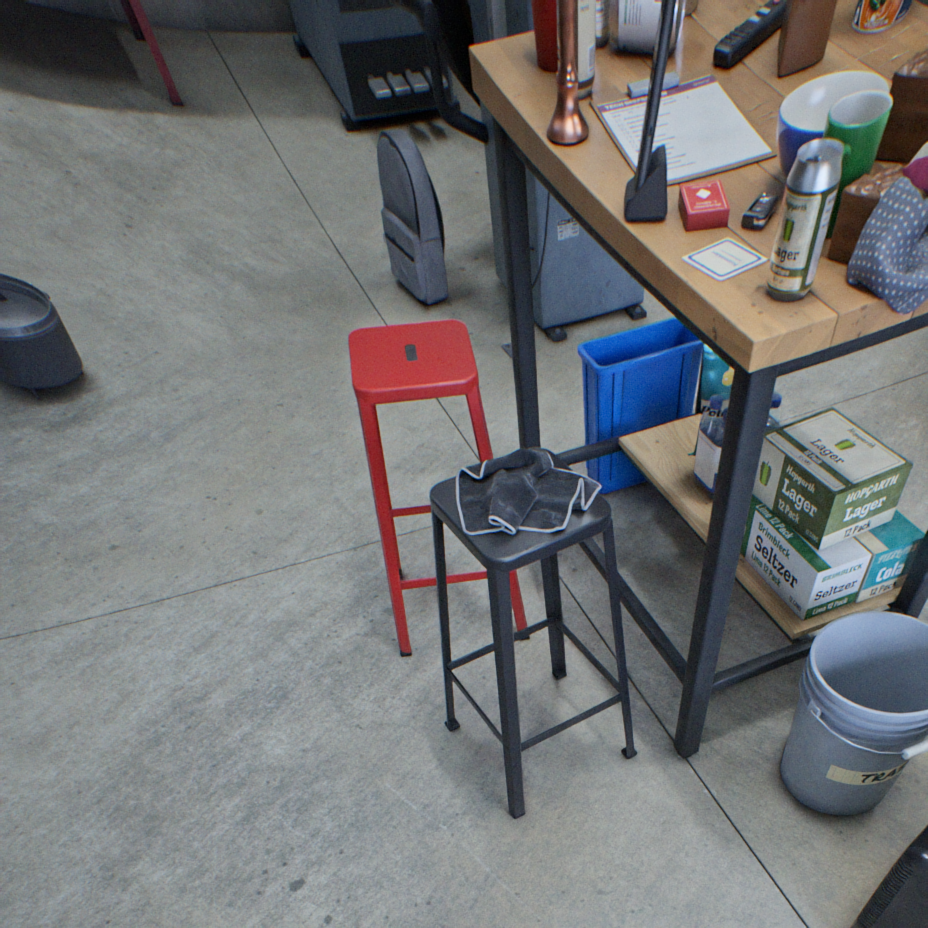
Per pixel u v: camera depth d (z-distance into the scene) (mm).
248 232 3497
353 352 1647
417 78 3877
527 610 2184
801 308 1090
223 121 3978
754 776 1836
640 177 1213
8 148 3628
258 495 2503
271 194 3680
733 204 1265
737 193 1283
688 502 2022
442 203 3681
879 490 1642
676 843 1734
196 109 4005
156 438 2680
